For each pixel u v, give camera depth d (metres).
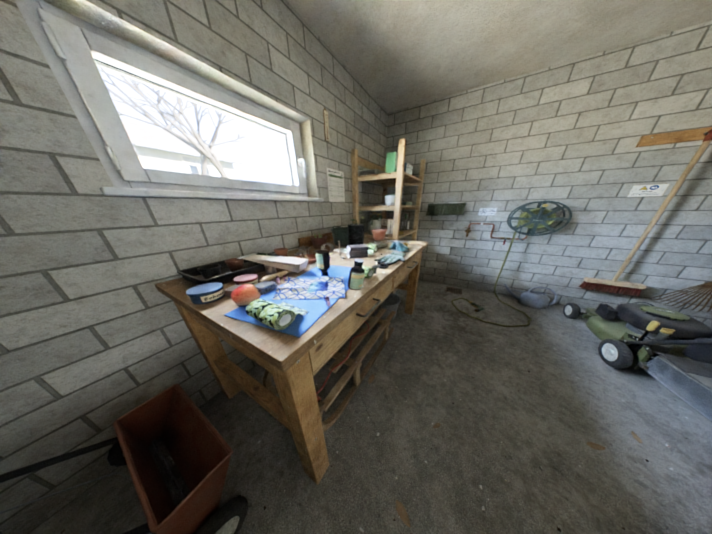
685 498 0.589
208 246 0.783
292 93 0.965
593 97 1.240
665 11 0.925
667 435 0.750
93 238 0.536
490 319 1.534
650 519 0.551
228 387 0.899
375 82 1.415
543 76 1.310
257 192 0.997
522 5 0.887
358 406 0.878
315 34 1.009
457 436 0.757
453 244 2.026
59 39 0.470
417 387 0.965
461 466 0.670
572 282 1.645
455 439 0.748
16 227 0.441
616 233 1.411
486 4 0.880
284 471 0.664
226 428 0.798
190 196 0.678
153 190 0.597
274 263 0.731
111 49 0.534
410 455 0.702
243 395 0.938
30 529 0.545
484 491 0.610
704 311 1.339
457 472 0.655
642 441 0.732
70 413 0.564
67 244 0.503
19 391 0.487
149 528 0.397
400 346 1.252
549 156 1.436
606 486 0.617
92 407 0.599
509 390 0.942
